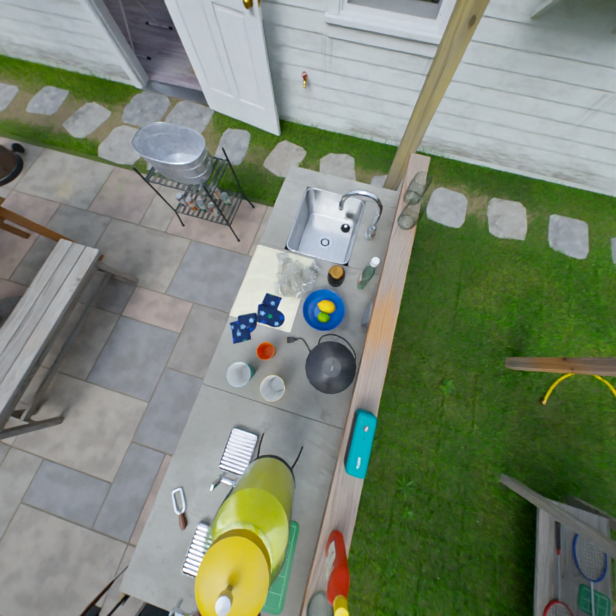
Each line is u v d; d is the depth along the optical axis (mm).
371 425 610
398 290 775
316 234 1293
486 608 1420
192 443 853
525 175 2301
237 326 957
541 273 2020
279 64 2004
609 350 1850
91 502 1567
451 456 1641
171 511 798
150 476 1609
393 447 1642
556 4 1323
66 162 2324
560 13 1347
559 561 1293
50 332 1443
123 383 1770
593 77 1546
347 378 674
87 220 2148
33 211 2171
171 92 2582
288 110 2366
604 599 1259
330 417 878
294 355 939
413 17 1534
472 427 1695
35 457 1637
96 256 1582
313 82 2055
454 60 789
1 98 2552
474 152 2228
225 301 1947
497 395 1748
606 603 1255
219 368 924
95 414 1712
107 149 2370
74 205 2190
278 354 940
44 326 1445
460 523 1532
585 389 1759
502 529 1519
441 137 2182
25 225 1505
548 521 1354
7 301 1876
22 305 1480
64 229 2122
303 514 797
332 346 700
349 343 953
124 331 1876
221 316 1911
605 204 2199
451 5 1423
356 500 618
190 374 1792
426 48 1634
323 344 707
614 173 2050
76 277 1532
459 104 1902
